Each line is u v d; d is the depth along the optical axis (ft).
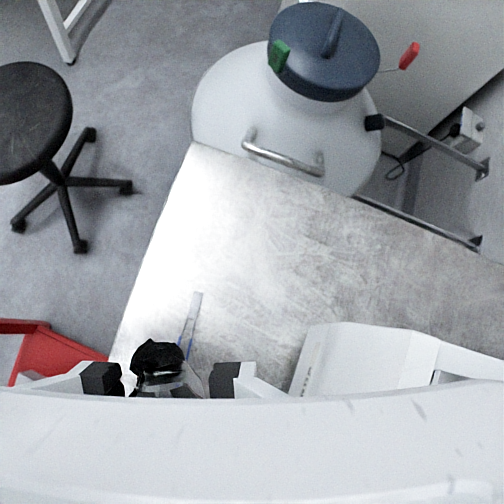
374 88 3.797
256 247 1.437
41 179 4.274
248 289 1.407
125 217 4.354
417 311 1.490
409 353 0.821
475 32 2.604
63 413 0.254
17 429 0.225
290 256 1.450
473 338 1.510
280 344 1.389
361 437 0.217
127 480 0.183
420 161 4.655
